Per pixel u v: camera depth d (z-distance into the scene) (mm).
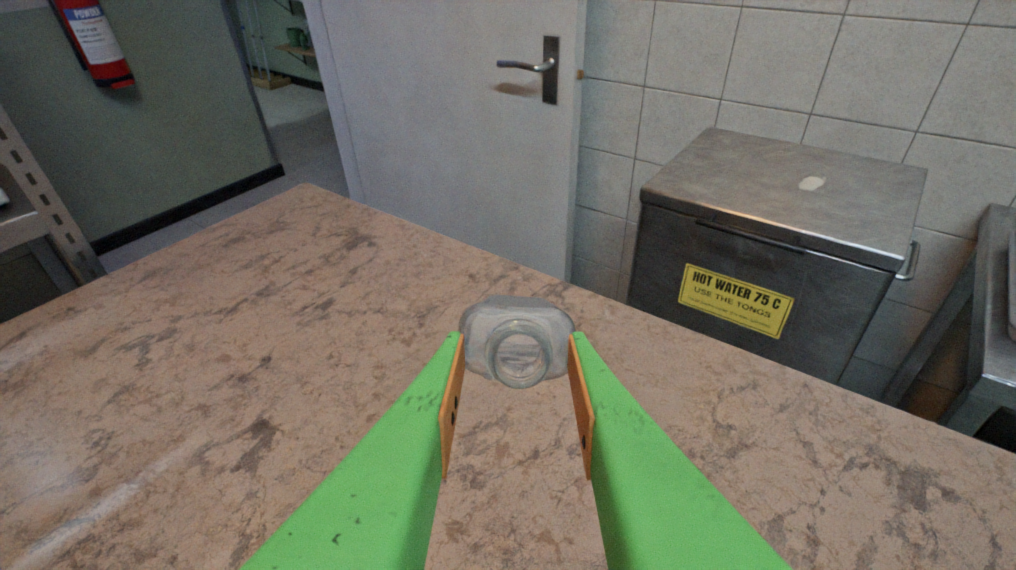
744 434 622
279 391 700
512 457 607
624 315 797
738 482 573
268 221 1060
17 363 759
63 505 579
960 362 1270
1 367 754
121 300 869
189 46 2521
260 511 565
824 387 674
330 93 1837
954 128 1050
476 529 541
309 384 708
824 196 954
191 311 840
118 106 2376
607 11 1338
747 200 952
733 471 584
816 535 525
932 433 615
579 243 1803
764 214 911
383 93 1607
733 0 1162
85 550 539
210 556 529
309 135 3655
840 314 902
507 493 572
